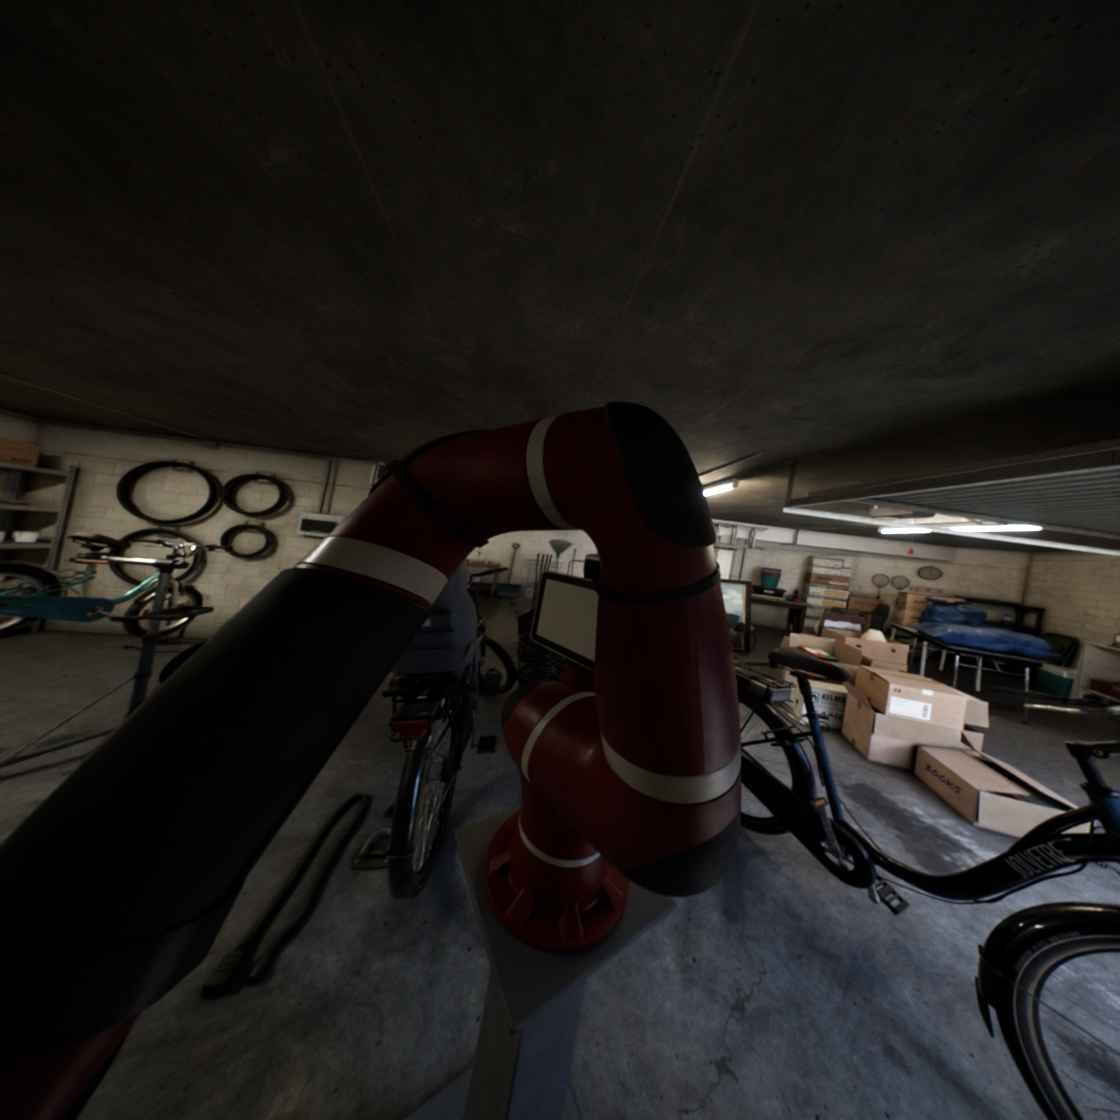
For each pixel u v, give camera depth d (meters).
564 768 0.308
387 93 0.433
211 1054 0.674
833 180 0.478
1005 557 4.762
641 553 0.170
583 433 0.175
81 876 0.108
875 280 0.632
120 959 0.107
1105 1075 0.776
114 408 2.108
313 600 0.167
